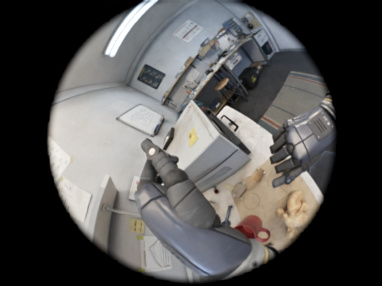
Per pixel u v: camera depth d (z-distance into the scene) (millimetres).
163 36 713
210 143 170
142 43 648
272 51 600
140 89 1368
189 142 253
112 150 362
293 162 51
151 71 1188
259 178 195
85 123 255
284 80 559
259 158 245
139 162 464
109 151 341
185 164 217
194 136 241
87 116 286
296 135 51
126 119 621
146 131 713
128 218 178
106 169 264
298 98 382
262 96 968
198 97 1744
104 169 254
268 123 798
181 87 1546
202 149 182
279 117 657
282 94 620
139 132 655
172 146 398
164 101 1556
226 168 256
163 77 1335
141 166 454
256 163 248
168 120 1224
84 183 116
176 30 657
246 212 176
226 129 275
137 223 185
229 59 832
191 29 673
